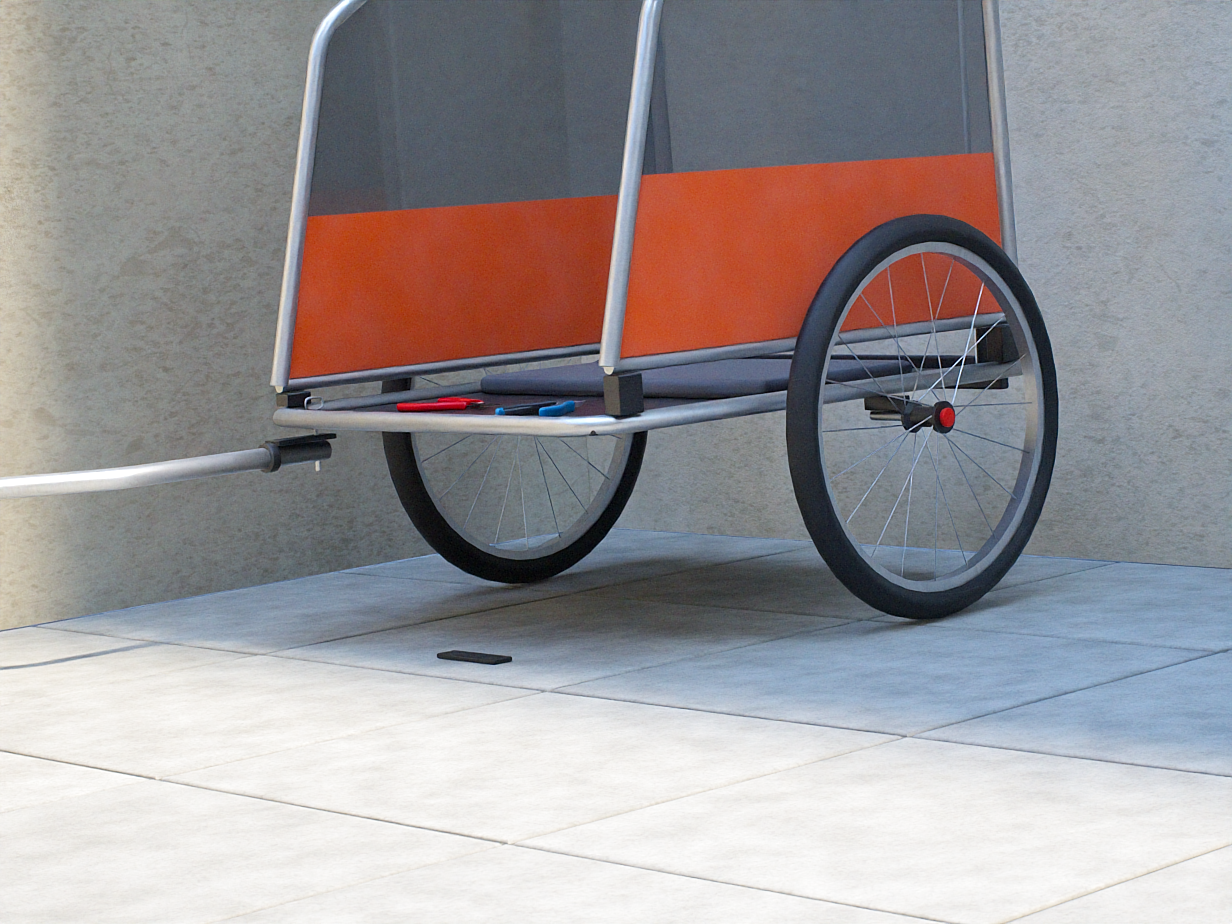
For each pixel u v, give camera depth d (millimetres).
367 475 4270
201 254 4061
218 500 4092
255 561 4138
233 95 4090
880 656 3256
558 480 4524
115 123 3960
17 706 3279
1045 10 3845
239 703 3210
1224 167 3675
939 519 4071
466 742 2916
